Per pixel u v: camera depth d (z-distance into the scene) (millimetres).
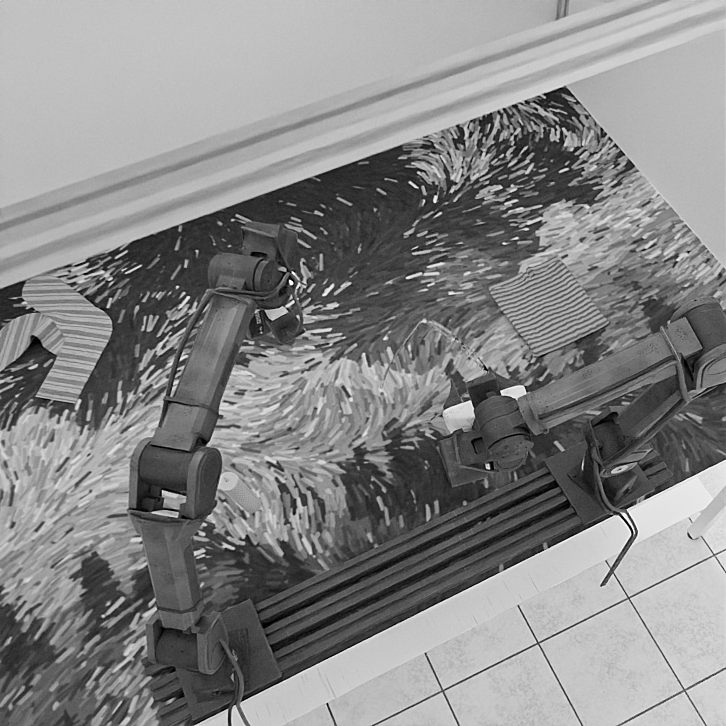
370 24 1326
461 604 1804
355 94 287
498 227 1457
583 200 1488
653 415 955
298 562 1153
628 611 2022
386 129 296
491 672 1952
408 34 1380
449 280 1399
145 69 1205
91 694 1067
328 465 1228
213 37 1213
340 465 1228
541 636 1994
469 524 1169
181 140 1346
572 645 1982
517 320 1340
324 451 1239
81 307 1372
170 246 1440
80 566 1152
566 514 1155
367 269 1412
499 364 1315
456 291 1387
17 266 265
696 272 1405
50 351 1329
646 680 1941
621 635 1993
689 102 1273
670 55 1261
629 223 1460
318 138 279
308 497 1202
